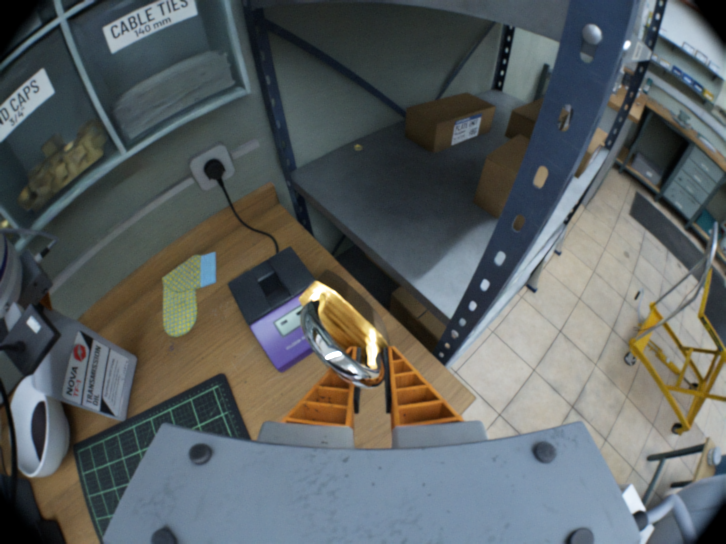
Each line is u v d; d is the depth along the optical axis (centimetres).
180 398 41.3
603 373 118.7
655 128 186.3
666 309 134.3
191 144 44.8
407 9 51.4
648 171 192.0
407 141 68.7
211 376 44.3
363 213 54.4
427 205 55.1
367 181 59.7
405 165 62.7
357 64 56.3
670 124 142.6
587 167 63.6
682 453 62.4
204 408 40.6
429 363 45.0
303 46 43.7
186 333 48.8
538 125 15.5
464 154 65.3
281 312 43.8
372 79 62.0
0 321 14.8
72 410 37.4
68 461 30.7
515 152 46.8
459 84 83.5
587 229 176.0
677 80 130.1
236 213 57.8
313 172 62.4
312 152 66.5
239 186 58.9
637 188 208.7
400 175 60.6
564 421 108.5
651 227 177.5
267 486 5.0
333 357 8.9
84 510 25.4
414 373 11.1
